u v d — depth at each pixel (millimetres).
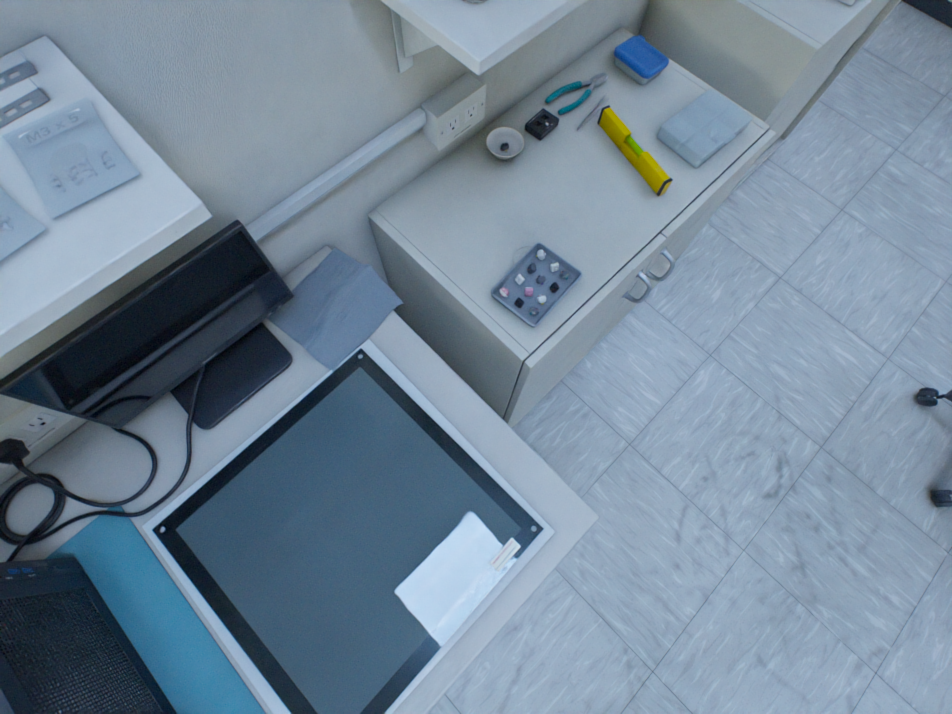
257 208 725
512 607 698
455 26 491
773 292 1740
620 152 1002
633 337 1663
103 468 753
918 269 1789
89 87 397
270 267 690
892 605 1385
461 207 944
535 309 847
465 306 868
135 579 697
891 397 1609
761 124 1039
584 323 934
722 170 992
